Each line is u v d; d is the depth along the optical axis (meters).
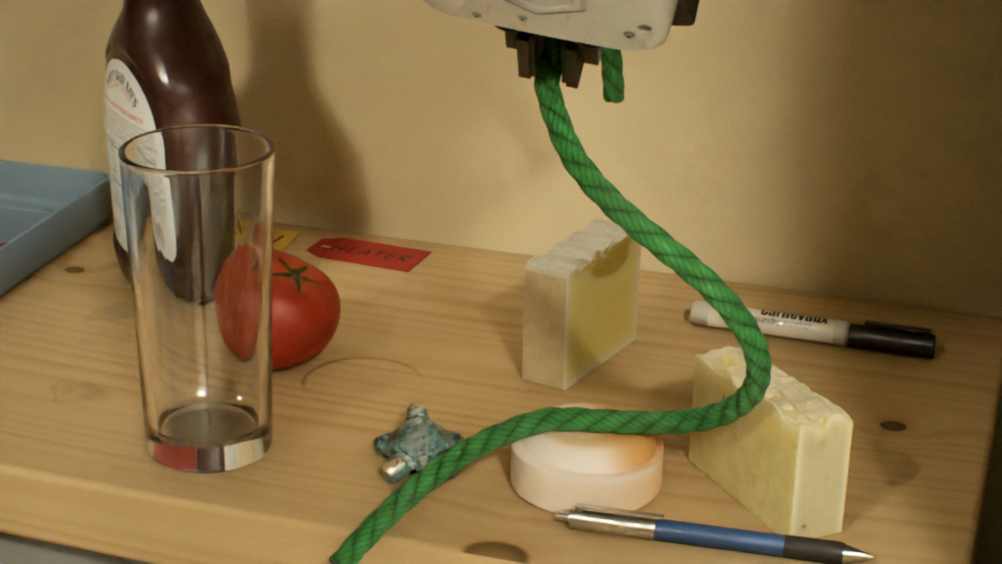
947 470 0.910
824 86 1.078
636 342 1.046
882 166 1.084
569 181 1.145
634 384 0.996
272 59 1.175
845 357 1.032
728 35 1.084
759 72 1.086
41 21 1.215
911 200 1.086
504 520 0.859
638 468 0.865
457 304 1.090
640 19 0.715
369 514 0.842
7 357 1.010
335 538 0.850
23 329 1.045
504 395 0.980
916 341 1.026
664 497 0.882
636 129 1.121
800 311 1.091
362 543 0.832
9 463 0.897
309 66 1.170
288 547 0.860
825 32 1.067
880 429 0.951
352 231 1.201
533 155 1.146
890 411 0.970
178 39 1.018
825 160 1.093
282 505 0.867
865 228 1.100
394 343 1.038
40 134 1.245
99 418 0.945
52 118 1.238
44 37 1.218
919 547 0.841
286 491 0.880
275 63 1.176
